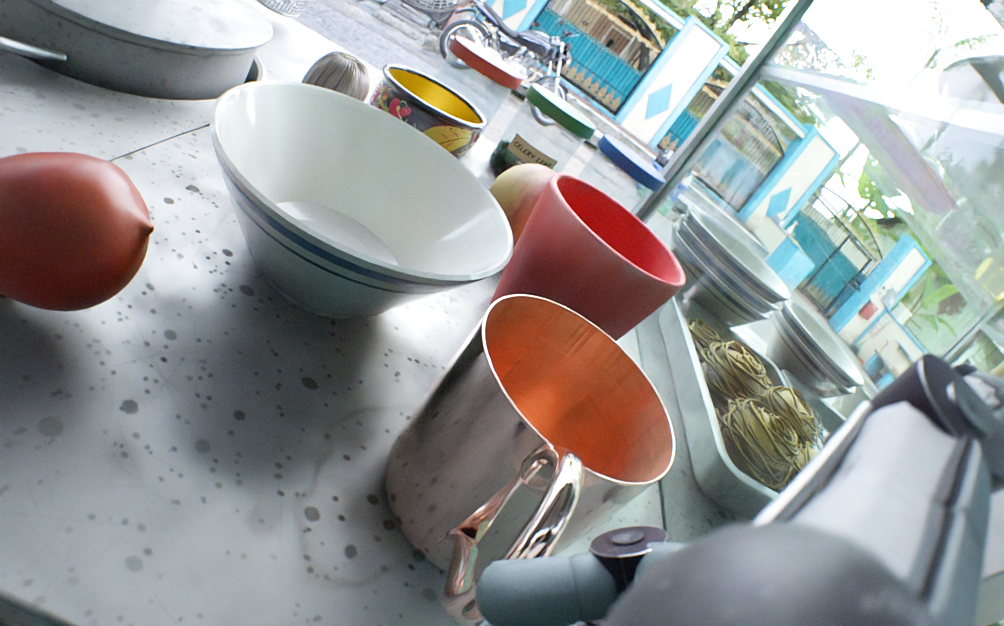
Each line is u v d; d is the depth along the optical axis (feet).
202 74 1.015
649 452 0.612
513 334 0.689
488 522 0.507
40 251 0.362
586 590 0.246
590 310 0.928
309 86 0.864
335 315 0.804
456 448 0.510
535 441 0.453
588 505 0.480
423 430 0.564
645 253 1.147
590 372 0.715
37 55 0.718
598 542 0.275
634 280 0.876
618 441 0.676
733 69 24.628
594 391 0.717
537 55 19.173
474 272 0.754
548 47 18.509
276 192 0.854
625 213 1.165
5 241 0.348
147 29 0.825
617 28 40.366
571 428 0.742
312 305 0.729
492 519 0.503
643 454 0.622
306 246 0.567
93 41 0.782
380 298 0.686
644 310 0.948
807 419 1.313
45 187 0.364
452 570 0.419
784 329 1.907
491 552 0.529
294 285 0.683
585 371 0.718
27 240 0.355
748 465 1.016
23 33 0.741
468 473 0.501
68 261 0.380
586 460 0.714
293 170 0.881
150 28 0.832
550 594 0.246
